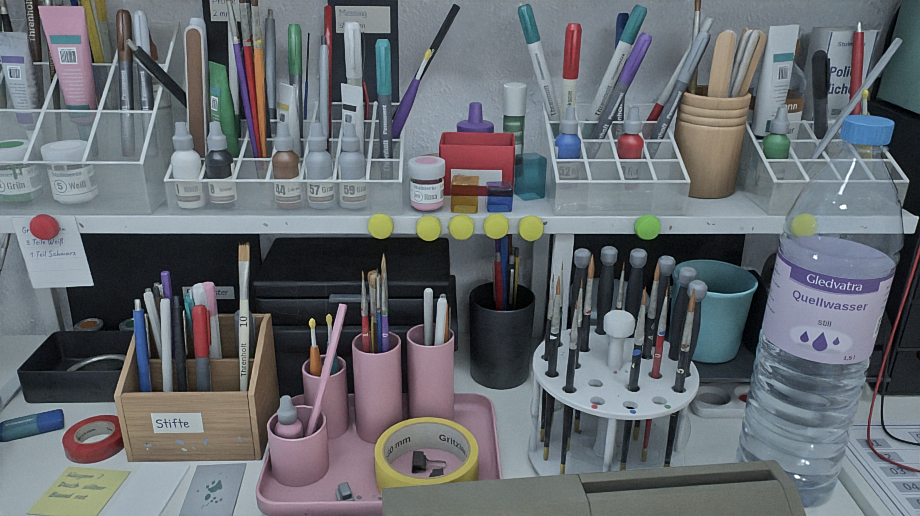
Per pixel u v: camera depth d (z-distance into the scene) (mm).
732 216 691
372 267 778
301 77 729
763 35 694
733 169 732
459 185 734
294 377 788
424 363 704
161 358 721
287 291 749
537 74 741
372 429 719
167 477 682
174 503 656
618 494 569
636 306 694
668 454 658
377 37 776
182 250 873
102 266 877
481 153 720
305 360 779
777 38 701
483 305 840
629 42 727
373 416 712
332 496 659
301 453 656
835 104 776
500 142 763
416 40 794
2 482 680
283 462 660
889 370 778
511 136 760
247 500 660
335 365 721
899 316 720
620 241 882
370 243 836
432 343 731
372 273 682
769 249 906
